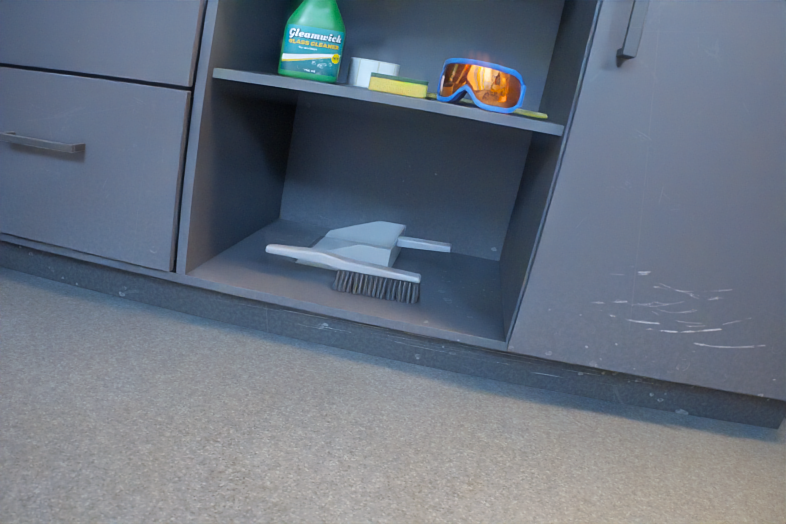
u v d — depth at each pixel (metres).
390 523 0.644
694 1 0.753
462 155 1.380
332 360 1.015
